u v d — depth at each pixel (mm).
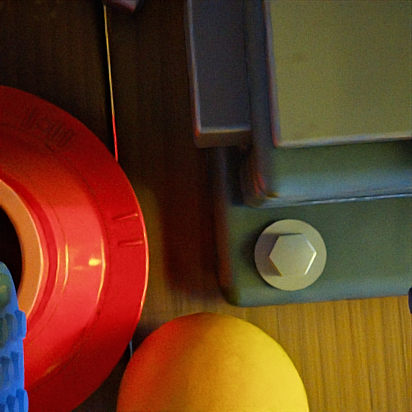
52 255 339
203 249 393
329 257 376
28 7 395
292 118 277
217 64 308
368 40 279
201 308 392
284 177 285
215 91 307
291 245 369
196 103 307
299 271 368
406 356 394
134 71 395
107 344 358
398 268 377
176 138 395
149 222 393
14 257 391
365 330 394
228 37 308
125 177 361
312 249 369
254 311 393
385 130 278
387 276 377
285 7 278
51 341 348
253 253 376
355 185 287
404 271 377
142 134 394
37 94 394
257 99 288
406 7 279
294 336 393
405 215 378
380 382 393
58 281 340
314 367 393
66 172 359
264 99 286
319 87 278
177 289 392
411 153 286
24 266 314
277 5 278
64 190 352
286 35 278
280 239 369
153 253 393
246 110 307
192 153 395
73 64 395
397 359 393
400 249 377
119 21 396
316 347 393
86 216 356
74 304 349
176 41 396
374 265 377
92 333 358
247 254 376
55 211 344
